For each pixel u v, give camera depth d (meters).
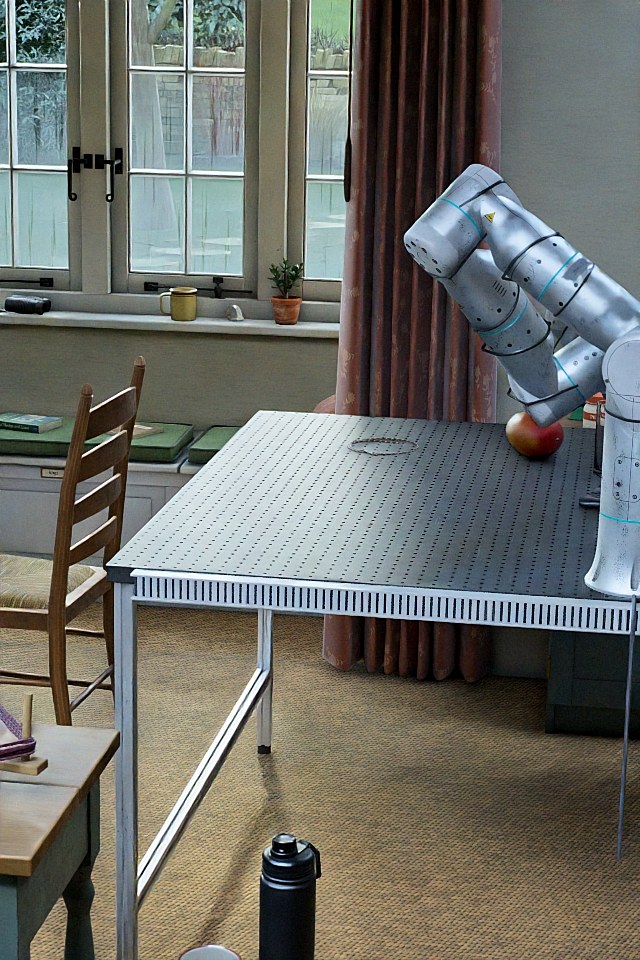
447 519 3.472
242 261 5.916
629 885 3.893
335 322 5.865
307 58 5.740
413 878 3.905
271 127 5.753
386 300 4.841
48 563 4.464
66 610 4.202
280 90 5.723
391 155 4.748
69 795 2.396
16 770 2.378
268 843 4.055
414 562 3.194
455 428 4.241
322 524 3.420
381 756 4.544
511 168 4.820
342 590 3.053
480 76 4.612
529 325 3.222
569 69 4.742
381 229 4.756
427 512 3.518
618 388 2.961
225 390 5.947
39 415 6.055
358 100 4.682
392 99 4.702
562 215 4.829
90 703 4.851
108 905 3.759
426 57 4.626
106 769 4.432
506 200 3.105
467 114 4.680
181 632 5.421
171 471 5.520
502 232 3.079
